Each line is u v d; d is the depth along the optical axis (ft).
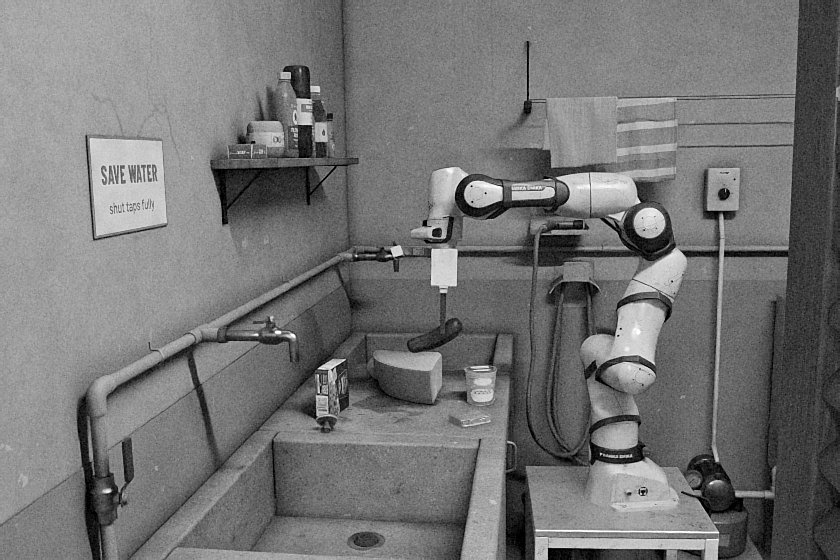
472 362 9.770
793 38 8.941
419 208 9.792
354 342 9.503
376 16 9.515
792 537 1.355
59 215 3.760
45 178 3.647
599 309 9.677
